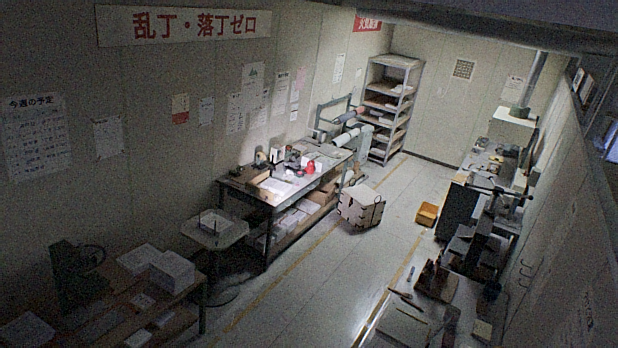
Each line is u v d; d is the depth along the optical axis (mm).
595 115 2404
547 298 1839
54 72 2234
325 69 5167
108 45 2448
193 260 4010
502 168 5236
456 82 6715
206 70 3276
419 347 2336
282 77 4322
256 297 3672
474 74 6529
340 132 6407
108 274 2809
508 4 316
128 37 2547
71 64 2301
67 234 2663
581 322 1298
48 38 2146
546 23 5802
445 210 4782
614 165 5924
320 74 5092
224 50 3382
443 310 2669
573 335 1323
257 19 3607
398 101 6980
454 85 6748
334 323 3519
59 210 2552
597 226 1528
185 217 3695
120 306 2598
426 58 6846
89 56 2377
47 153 2354
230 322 3368
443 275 2950
